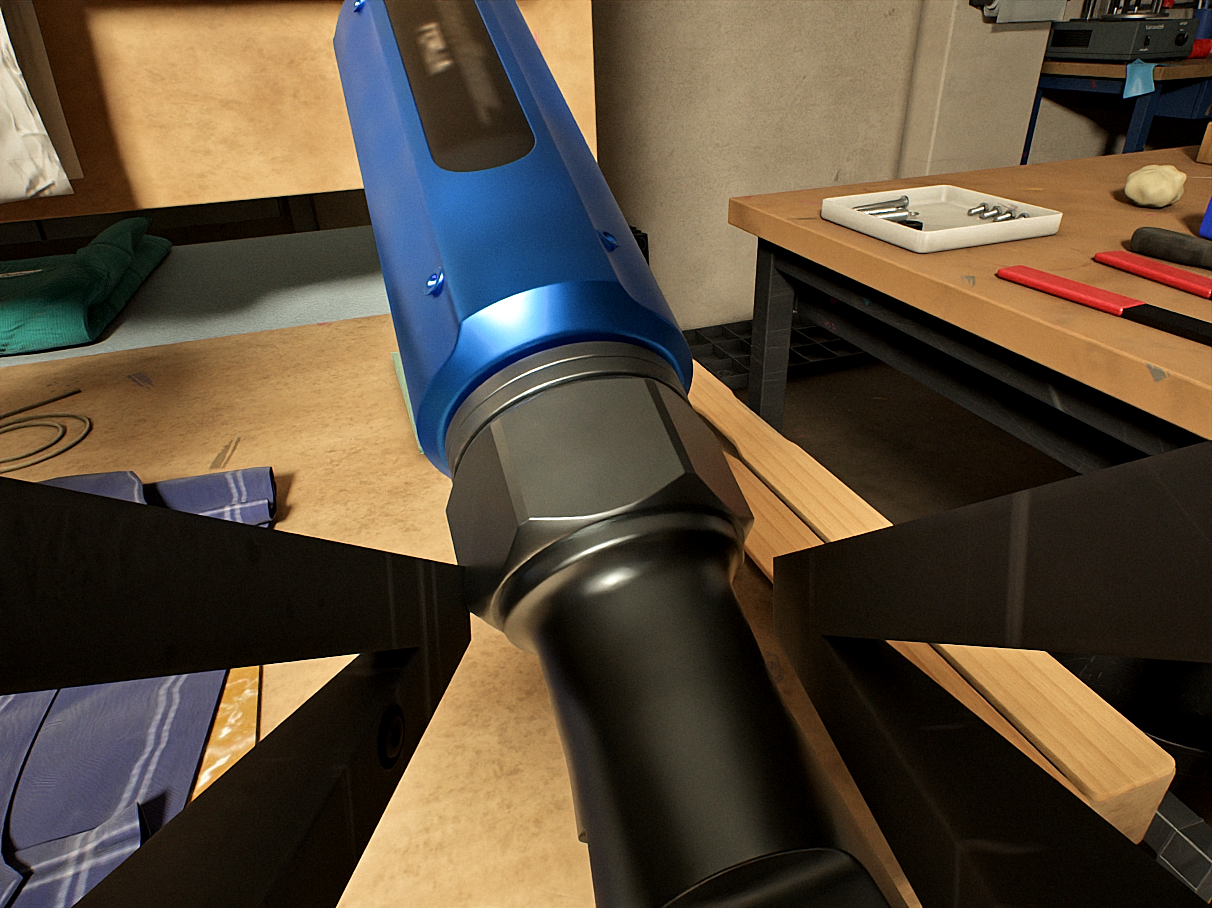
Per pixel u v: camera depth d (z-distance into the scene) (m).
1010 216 0.946
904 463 2.134
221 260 0.851
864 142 2.876
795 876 0.071
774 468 0.338
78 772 0.236
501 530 0.090
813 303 1.158
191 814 0.062
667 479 0.088
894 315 0.896
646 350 0.105
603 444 0.091
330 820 0.064
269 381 0.503
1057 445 0.791
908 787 0.064
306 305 0.704
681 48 2.499
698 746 0.075
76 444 0.435
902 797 0.065
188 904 0.054
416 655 0.083
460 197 0.110
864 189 1.161
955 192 1.037
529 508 0.087
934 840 0.060
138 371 0.525
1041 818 0.059
